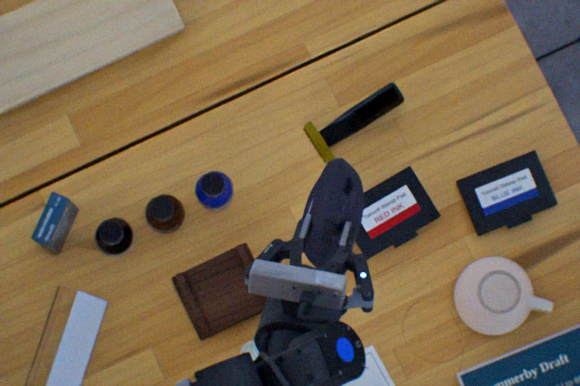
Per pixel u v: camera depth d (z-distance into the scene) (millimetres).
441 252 1877
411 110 1905
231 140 1898
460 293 1833
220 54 1915
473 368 1840
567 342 1845
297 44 1918
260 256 1577
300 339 1444
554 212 1886
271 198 1887
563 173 1894
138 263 1874
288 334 1484
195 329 1853
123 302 1866
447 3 1927
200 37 1918
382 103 1869
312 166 1893
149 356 1856
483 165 1895
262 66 1913
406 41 1919
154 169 1892
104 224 1817
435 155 1896
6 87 1872
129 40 1882
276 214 1884
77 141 1897
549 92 1910
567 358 1842
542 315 1866
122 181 1889
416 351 1858
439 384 1852
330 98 1907
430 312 1866
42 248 1876
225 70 1912
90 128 1900
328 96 1907
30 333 1859
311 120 1903
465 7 1926
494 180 1876
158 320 1863
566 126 1903
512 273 1814
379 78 1911
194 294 1858
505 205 1871
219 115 1903
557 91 2902
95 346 1857
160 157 1894
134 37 1883
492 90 1910
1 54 1879
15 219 1881
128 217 1882
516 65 1915
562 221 1884
